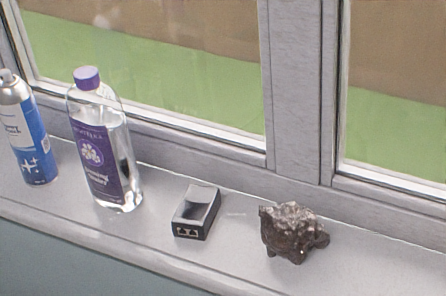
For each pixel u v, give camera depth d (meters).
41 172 1.140
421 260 1.020
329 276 1.004
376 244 1.045
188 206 1.067
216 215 1.100
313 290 0.987
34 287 1.322
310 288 0.990
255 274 1.011
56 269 1.235
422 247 1.072
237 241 1.059
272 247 1.005
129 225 1.090
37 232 1.177
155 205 1.121
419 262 1.018
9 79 1.038
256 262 1.028
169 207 1.116
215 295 1.066
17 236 1.217
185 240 1.064
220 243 1.057
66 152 1.223
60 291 1.285
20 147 1.100
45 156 1.129
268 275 1.009
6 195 1.149
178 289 1.101
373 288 0.986
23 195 1.147
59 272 1.238
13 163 1.206
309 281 0.999
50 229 1.101
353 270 1.011
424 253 1.030
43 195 1.146
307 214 0.996
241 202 1.119
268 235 0.989
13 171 1.191
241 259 1.033
